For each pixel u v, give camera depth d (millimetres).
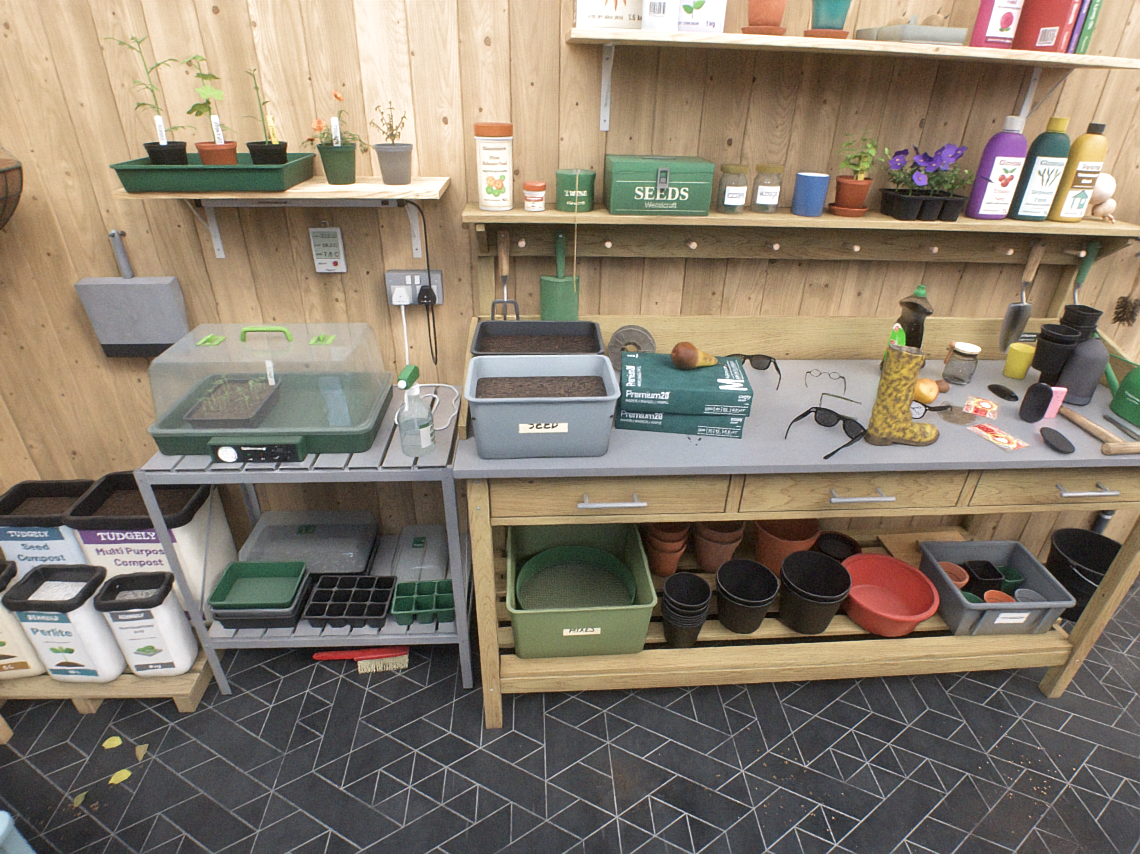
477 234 1571
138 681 1822
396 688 1937
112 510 1892
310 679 1956
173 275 1719
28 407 1886
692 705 1910
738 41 1327
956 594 1821
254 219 1662
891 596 2011
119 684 1810
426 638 1822
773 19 1377
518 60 1518
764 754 1772
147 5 1406
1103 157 1600
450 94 1545
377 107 1457
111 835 1522
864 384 1756
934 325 1870
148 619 1715
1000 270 1869
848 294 1876
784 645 1834
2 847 1109
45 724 1779
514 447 1352
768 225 1579
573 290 1700
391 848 1527
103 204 1615
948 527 2342
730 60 1546
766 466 1376
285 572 1903
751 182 1696
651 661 1775
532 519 1461
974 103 1626
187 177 1377
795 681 1994
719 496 1462
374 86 1525
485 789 1666
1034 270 1758
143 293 1666
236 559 2118
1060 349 1609
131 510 1895
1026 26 1481
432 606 1879
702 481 1437
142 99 1501
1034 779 1708
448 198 1669
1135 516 2416
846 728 1847
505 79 1536
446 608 1889
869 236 1722
